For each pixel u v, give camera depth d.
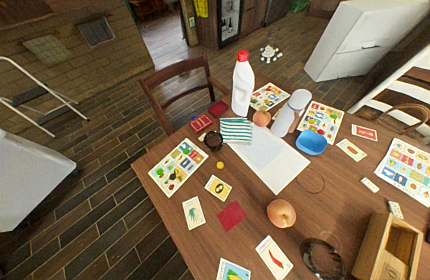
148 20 3.884
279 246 0.395
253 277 0.365
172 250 1.001
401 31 1.429
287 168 0.515
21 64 1.491
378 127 0.580
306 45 2.427
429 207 0.416
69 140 1.664
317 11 2.988
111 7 1.680
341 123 0.606
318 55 1.763
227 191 0.488
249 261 0.383
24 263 1.031
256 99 0.729
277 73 2.053
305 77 1.949
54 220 1.179
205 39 2.566
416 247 0.334
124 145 1.555
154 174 0.545
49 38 1.463
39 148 1.133
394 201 0.432
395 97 1.357
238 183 0.501
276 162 0.532
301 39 2.561
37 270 1.001
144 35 3.298
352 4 1.344
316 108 0.662
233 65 2.269
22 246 1.093
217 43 2.405
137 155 1.468
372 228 0.387
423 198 0.427
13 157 0.947
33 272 0.997
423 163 0.483
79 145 1.609
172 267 0.949
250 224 0.430
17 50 1.420
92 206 1.217
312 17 3.068
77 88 1.937
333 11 2.779
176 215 0.460
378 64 1.974
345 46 1.486
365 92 1.697
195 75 2.201
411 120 0.750
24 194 1.060
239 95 0.603
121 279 0.937
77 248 1.055
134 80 2.266
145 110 1.846
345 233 0.399
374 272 0.317
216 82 0.996
